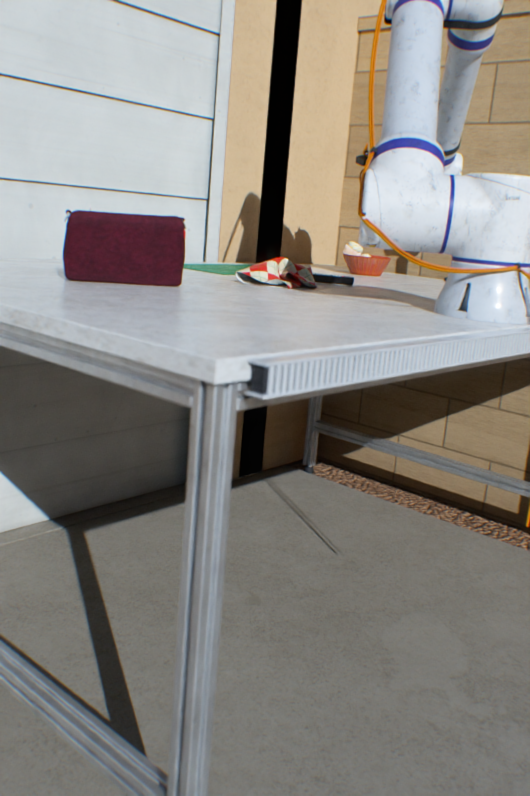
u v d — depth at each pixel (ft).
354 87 10.165
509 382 9.212
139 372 3.319
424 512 9.562
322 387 3.262
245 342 3.345
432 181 4.956
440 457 9.305
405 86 5.334
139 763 3.758
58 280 5.255
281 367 3.034
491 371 9.349
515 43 8.690
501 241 4.907
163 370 3.164
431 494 10.113
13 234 7.146
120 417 8.662
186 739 3.350
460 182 4.952
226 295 5.217
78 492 8.480
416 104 5.261
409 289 7.123
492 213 4.878
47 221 7.381
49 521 8.244
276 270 6.327
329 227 10.453
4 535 7.811
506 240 4.904
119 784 3.748
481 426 9.522
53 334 3.618
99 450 8.575
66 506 8.398
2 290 4.439
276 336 3.591
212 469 3.056
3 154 6.877
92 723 4.010
